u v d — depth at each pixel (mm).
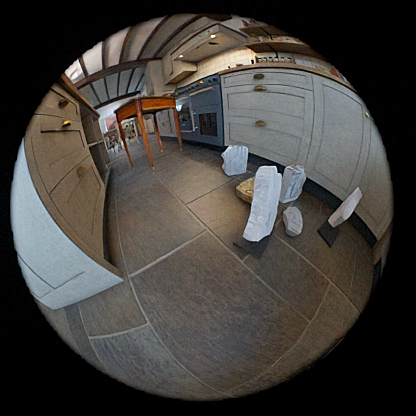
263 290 313
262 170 280
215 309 292
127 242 511
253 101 619
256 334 198
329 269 267
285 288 294
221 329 236
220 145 1151
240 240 461
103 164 954
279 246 427
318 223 460
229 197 692
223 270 395
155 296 330
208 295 331
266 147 776
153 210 669
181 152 1456
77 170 312
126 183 996
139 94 3701
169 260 441
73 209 242
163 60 1104
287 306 241
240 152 771
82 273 221
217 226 547
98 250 304
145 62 1200
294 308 226
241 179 830
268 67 313
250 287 332
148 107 778
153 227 574
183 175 949
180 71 1126
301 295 250
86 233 272
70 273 187
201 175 918
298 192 585
